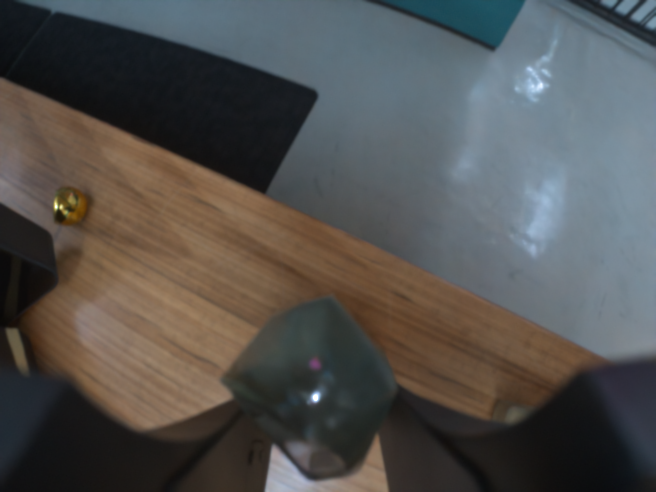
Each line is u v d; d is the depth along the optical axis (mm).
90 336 172
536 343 162
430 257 1109
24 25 1371
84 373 168
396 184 1154
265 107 1211
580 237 1098
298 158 1183
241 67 1248
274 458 158
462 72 1220
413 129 1186
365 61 1240
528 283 1081
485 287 1086
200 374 167
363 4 1290
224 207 180
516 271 1090
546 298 1070
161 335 171
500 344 163
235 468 73
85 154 190
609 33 1244
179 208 181
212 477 59
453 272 1098
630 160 1139
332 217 1144
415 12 1184
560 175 1139
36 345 172
